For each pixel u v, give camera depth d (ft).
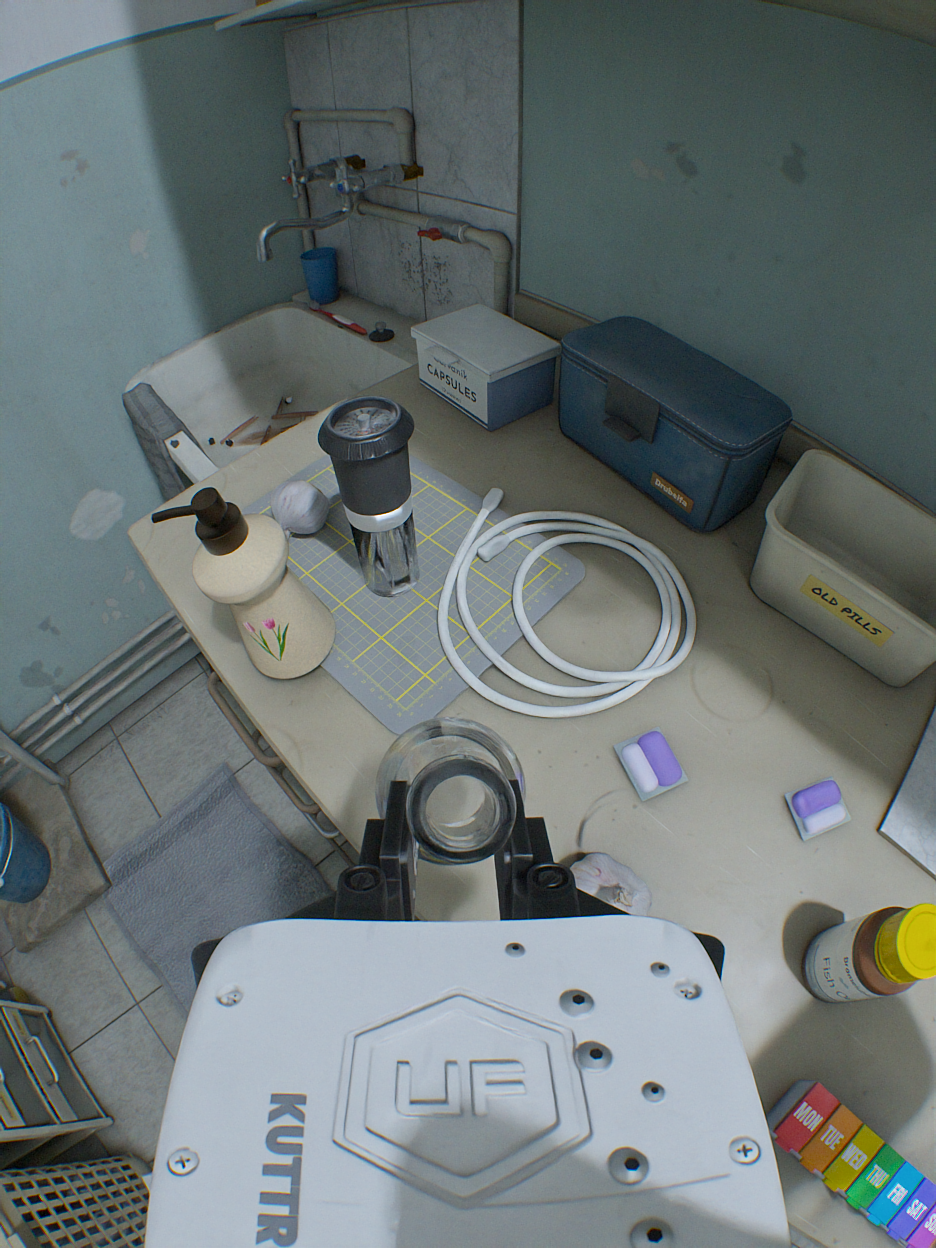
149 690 4.789
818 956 0.996
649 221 1.840
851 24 0.858
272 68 2.357
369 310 3.287
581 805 1.319
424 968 0.322
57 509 3.249
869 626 1.384
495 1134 0.217
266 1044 0.260
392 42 1.894
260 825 4.092
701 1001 0.294
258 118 2.553
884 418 1.642
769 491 1.930
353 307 3.325
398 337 3.057
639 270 2.021
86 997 3.216
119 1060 2.971
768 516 1.440
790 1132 0.783
